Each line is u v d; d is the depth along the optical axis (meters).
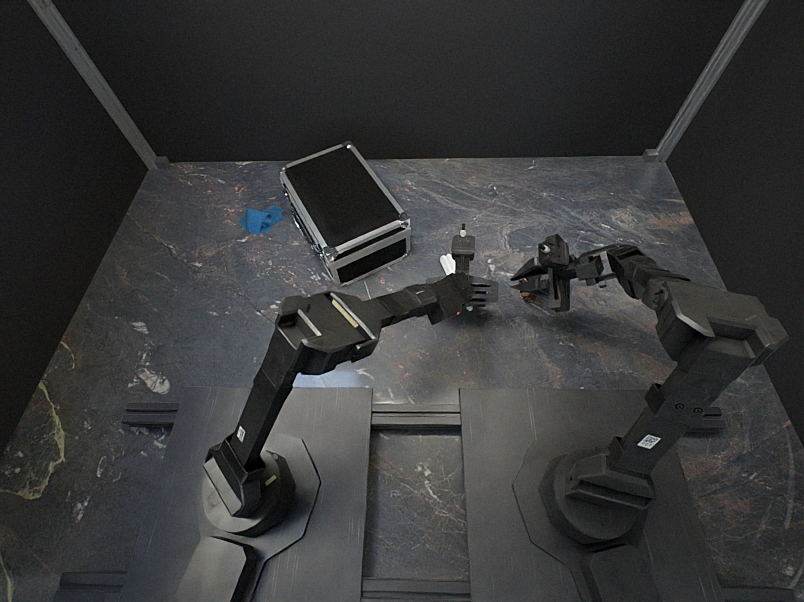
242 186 1.181
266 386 0.485
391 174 1.187
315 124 1.124
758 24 0.853
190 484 0.715
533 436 0.739
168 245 1.070
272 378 0.478
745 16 0.852
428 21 0.897
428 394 0.834
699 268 0.977
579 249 1.020
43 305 0.886
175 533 0.675
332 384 0.852
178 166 1.237
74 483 0.765
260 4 0.874
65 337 0.933
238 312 0.954
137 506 0.741
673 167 1.139
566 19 0.889
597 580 0.580
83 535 0.719
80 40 0.944
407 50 0.951
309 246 0.965
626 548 0.599
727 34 0.900
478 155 1.204
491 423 0.754
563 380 0.841
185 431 0.764
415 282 0.982
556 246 0.698
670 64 0.968
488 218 1.084
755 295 0.863
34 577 0.688
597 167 1.175
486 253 1.022
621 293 0.947
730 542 0.682
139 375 0.877
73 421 0.828
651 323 0.904
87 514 0.736
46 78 0.894
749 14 0.848
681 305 0.396
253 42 0.941
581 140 1.153
